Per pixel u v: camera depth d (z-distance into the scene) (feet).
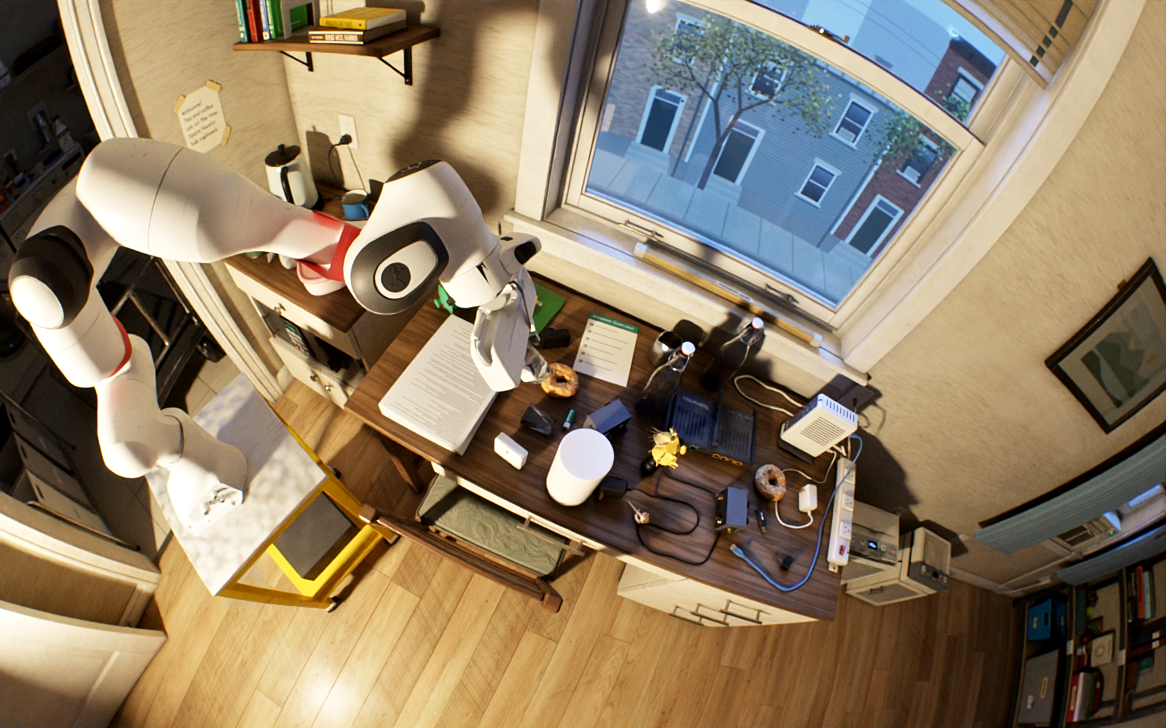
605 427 2.912
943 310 2.356
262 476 2.336
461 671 3.802
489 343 1.586
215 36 2.058
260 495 2.262
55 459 2.893
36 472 2.150
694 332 3.708
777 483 3.022
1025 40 0.894
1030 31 0.828
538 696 3.769
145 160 0.701
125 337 1.233
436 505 3.452
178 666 2.764
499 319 1.673
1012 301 1.949
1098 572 2.477
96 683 1.650
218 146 2.769
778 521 2.905
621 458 3.030
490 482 2.769
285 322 3.914
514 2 2.086
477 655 3.947
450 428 2.830
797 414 3.150
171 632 2.984
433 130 3.119
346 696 3.318
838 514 2.907
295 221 1.351
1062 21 0.611
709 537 2.772
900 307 2.501
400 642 3.855
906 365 2.866
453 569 4.479
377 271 1.282
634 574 4.091
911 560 3.885
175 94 2.031
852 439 3.466
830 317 3.238
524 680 3.862
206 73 2.208
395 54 2.632
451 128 3.048
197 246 0.910
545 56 2.290
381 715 3.289
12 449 1.997
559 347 3.487
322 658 3.507
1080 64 0.663
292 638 3.537
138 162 0.685
